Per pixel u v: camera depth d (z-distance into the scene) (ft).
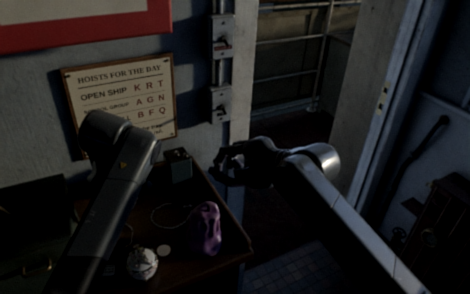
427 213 5.082
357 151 6.214
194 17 2.749
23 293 2.064
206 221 2.445
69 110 2.664
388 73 4.886
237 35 2.998
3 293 1.991
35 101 2.501
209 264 2.545
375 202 6.299
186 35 2.800
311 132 9.920
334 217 1.718
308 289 5.776
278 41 8.889
